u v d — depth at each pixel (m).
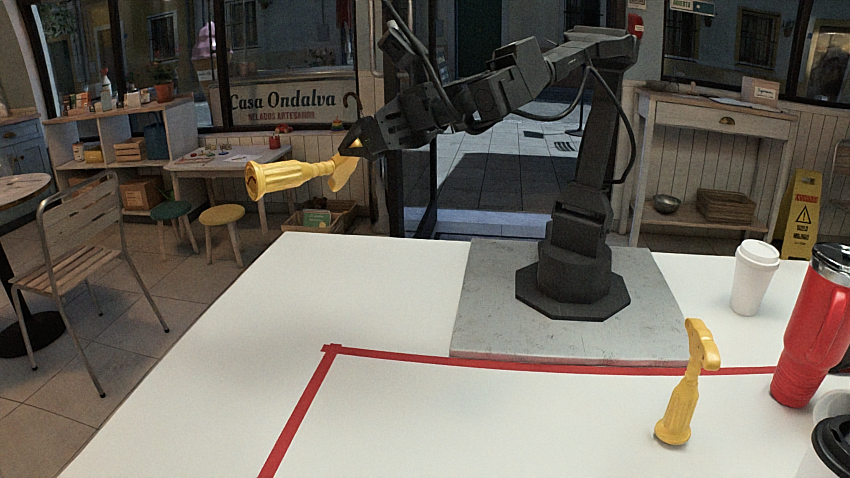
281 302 0.836
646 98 2.371
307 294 0.862
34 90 3.192
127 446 0.499
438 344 0.727
